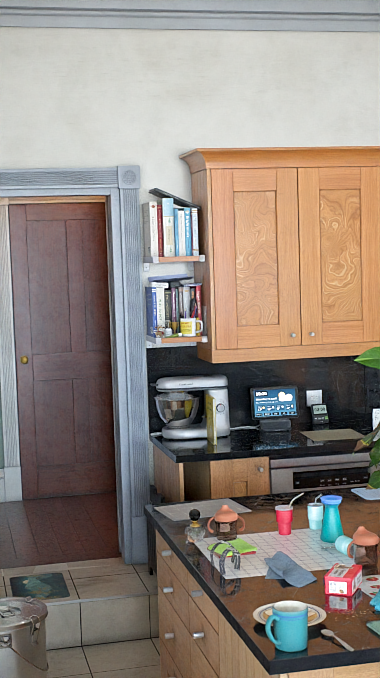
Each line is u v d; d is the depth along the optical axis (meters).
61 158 5.332
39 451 7.116
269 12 5.492
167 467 5.187
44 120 5.300
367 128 5.682
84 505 6.893
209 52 5.461
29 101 5.277
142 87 5.397
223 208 5.186
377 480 3.276
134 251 5.427
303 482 5.057
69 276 7.065
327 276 5.340
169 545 3.510
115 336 5.482
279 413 5.480
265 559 3.166
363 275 5.374
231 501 3.955
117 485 5.745
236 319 5.242
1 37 5.225
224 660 2.988
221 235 5.194
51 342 7.080
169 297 5.334
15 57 5.246
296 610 2.529
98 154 5.372
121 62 5.364
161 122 5.432
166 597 3.802
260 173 5.215
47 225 7.018
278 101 5.562
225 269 5.211
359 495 3.996
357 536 3.101
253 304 5.264
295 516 3.713
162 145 5.441
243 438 5.292
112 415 7.209
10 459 7.065
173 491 5.072
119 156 5.396
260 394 5.480
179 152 5.464
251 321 5.268
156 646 4.989
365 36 5.642
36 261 7.019
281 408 5.484
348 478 5.107
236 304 5.239
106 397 7.191
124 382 5.483
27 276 7.003
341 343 5.377
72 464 7.162
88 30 5.316
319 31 5.584
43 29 5.267
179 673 3.633
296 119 5.591
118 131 5.386
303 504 3.884
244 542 3.335
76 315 7.095
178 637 3.617
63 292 7.074
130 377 5.475
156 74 5.408
